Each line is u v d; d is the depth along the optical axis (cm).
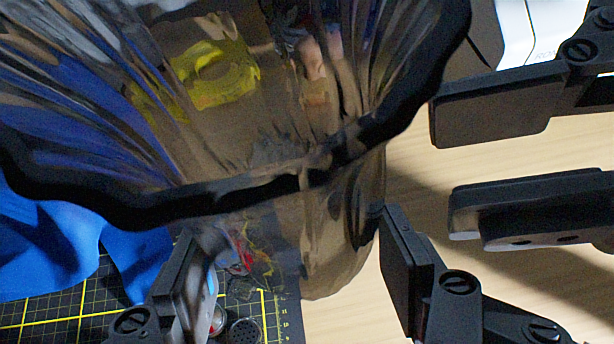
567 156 33.9
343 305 28.9
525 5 27.9
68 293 30.6
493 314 9.4
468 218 10.6
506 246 10.7
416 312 10.9
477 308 8.9
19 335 29.2
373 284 29.6
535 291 28.4
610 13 11.7
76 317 29.6
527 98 11.3
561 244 10.6
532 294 28.3
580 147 34.2
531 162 33.8
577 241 10.4
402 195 33.1
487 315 9.4
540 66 10.9
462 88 11.4
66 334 29.0
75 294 30.5
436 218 31.9
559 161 33.7
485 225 10.4
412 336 11.5
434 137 13.6
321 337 27.9
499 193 9.7
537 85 10.8
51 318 29.7
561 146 34.4
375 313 28.5
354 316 28.5
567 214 9.6
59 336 28.9
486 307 9.6
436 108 11.8
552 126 35.5
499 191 9.7
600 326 26.8
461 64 34.1
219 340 28.1
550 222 9.7
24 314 30.0
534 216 9.9
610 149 33.9
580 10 27.9
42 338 29.0
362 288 29.5
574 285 28.4
